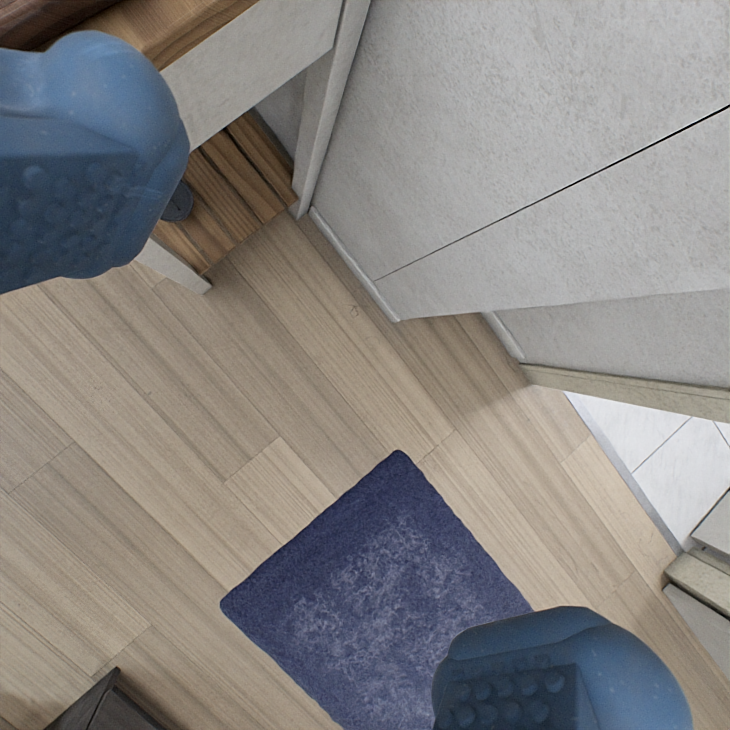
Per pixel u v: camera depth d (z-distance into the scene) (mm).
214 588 1085
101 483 1012
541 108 320
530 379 1188
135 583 1046
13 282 60
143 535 1040
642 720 54
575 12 257
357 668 1173
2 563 986
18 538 988
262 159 858
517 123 348
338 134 632
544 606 1279
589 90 281
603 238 357
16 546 989
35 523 992
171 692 1087
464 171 449
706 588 1238
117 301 985
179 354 1021
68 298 965
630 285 368
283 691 1144
